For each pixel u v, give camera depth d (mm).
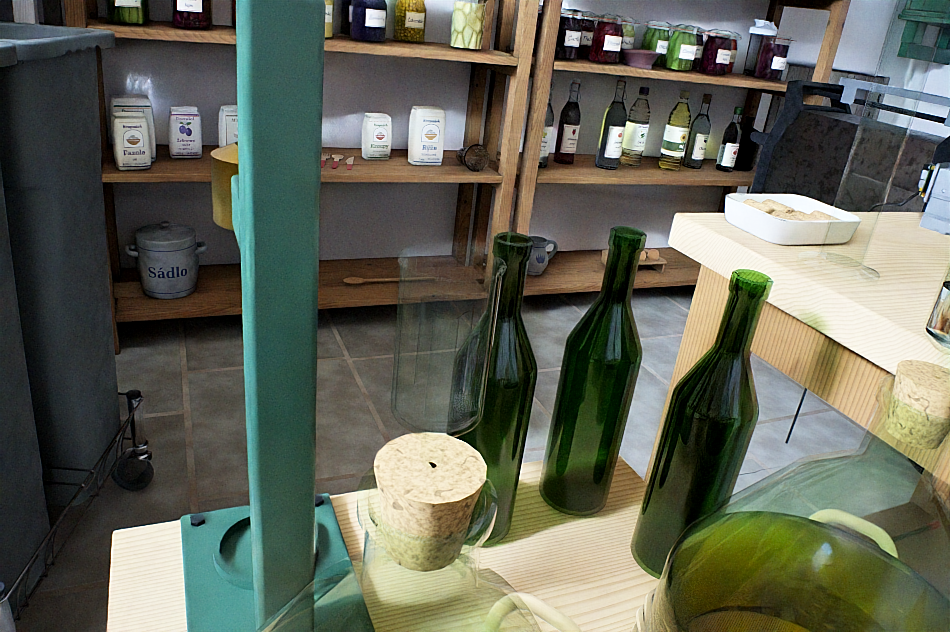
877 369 607
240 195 370
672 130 2374
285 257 372
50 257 967
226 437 1569
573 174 2191
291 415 415
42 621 1069
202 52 1907
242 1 313
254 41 320
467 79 2242
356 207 2283
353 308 2272
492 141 2321
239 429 1602
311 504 450
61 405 1063
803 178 2111
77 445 1111
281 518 445
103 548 1225
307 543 462
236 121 1805
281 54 327
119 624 528
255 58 323
